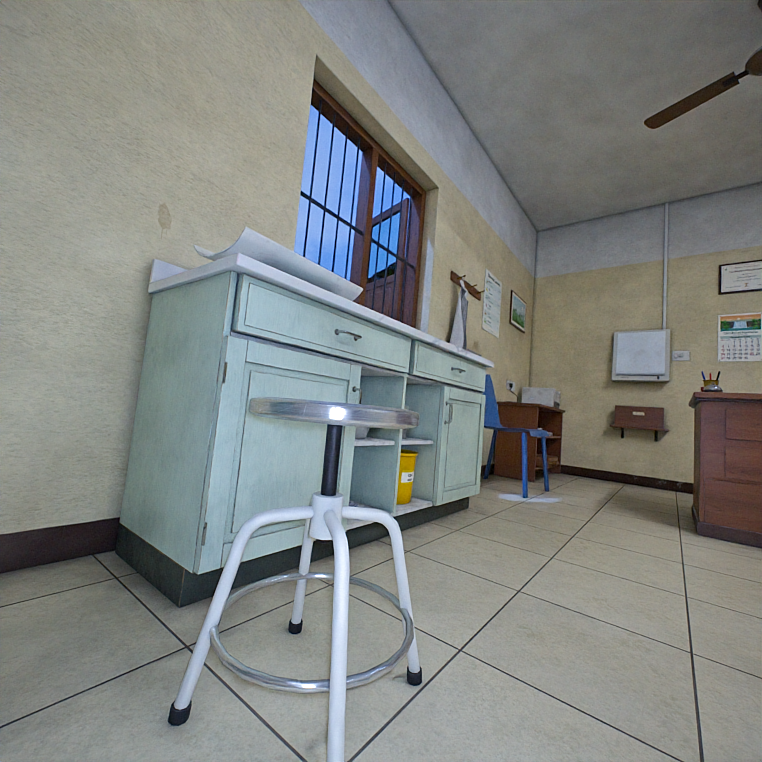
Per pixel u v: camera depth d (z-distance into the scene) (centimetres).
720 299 351.7
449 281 286.0
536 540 164.0
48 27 101.8
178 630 79.3
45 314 102.1
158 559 96.4
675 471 356.2
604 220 420.9
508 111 290.9
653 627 98.1
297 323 105.8
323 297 109.9
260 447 97.5
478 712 64.2
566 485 331.7
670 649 88.6
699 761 58.4
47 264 102.3
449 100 281.8
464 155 303.2
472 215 316.9
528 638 87.9
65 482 106.0
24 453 99.2
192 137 132.5
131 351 118.5
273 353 99.9
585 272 426.2
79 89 107.2
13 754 49.9
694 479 242.7
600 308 412.3
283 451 103.3
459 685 70.3
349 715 61.2
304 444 109.2
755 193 345.9
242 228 148.3
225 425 89.5
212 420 89.1
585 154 329.0
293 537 106.2
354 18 197.9
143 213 120.6
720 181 347.8
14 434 97.6
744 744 62.4
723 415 198.0
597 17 219.4
